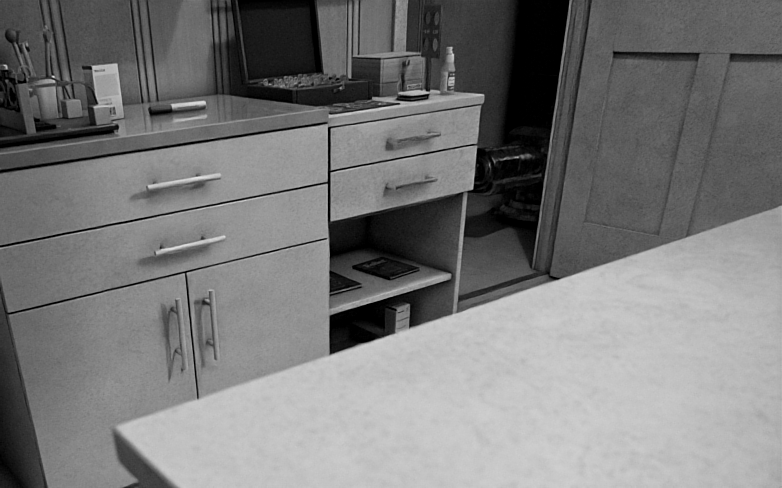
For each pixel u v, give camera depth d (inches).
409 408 15.85
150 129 57.21
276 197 64.22
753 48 89.08
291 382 17.16
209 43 74.64
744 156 94.14
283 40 75.86
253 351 69.57
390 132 68.91
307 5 76.34
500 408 15.68
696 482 13.08
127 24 69.63
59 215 54.56
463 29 155.19
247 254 64.91
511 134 141.29
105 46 69.34
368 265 85.81
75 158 53.48
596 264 113.49
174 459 14.49
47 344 58.05
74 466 63.83
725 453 13.84
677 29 94.42
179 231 60.42
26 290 55.43
